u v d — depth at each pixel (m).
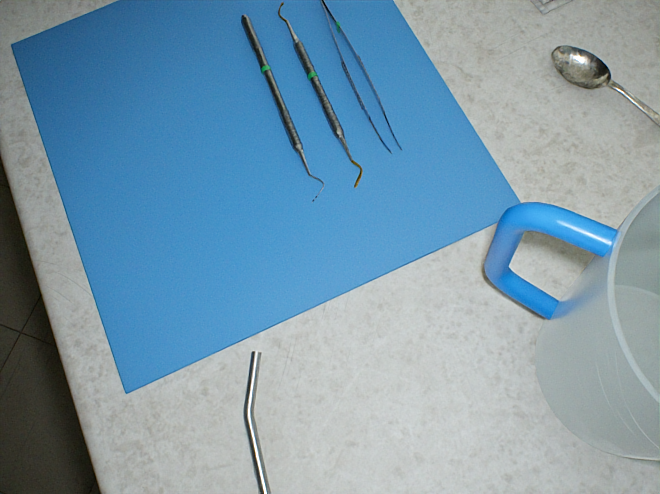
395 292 0.403
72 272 0.425
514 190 0.421
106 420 0.389
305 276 0.408
